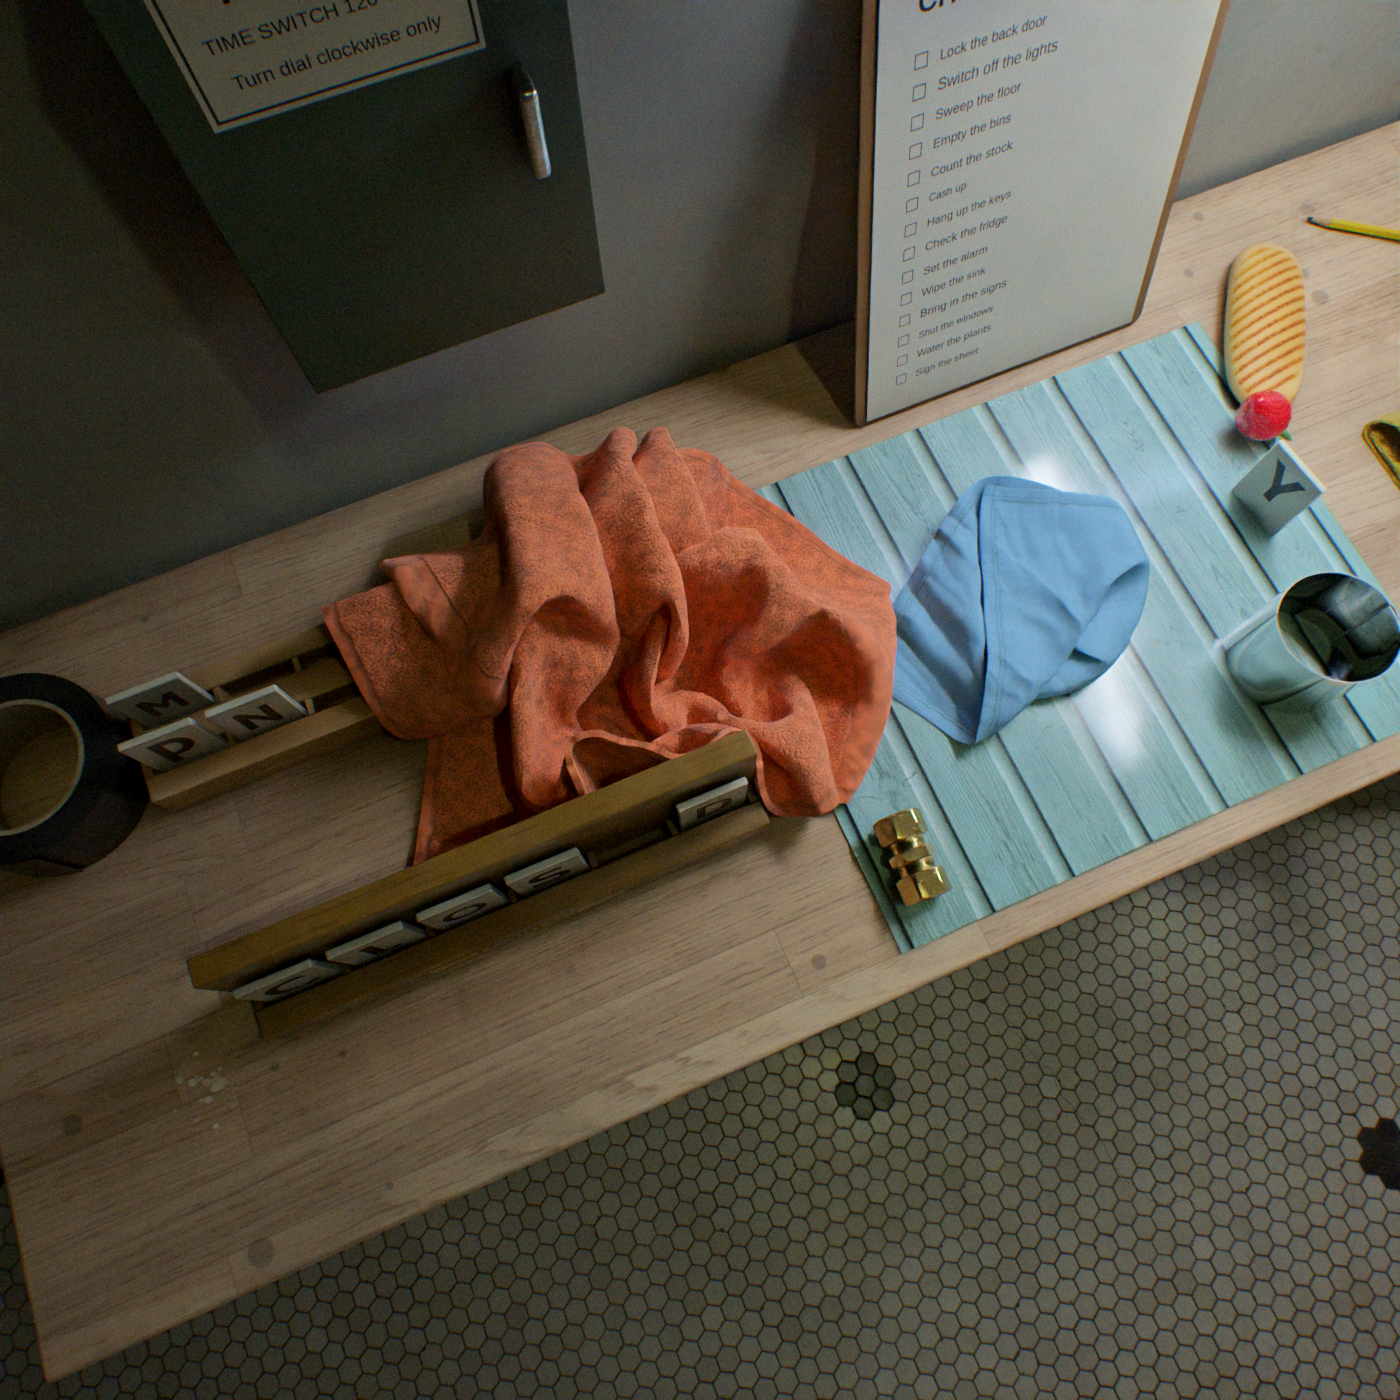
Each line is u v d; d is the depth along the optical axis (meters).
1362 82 0.748
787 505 0.694
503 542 0.601
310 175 0.384
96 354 0.514
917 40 0.512
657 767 0.539
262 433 0.614
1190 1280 1.349
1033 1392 1.310
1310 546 0.683
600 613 0.589
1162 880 1.511
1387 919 1.493
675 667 0.623
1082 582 0.649
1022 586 0.656
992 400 0.719
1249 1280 1.349
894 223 0.591
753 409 0.719
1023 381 0.725
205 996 0.597
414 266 0.443
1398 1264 1.355
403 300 0.458
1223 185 0.779
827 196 0.627
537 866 0.548
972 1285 1.348
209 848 0.624
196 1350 1.327
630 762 0.578
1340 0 0.656
